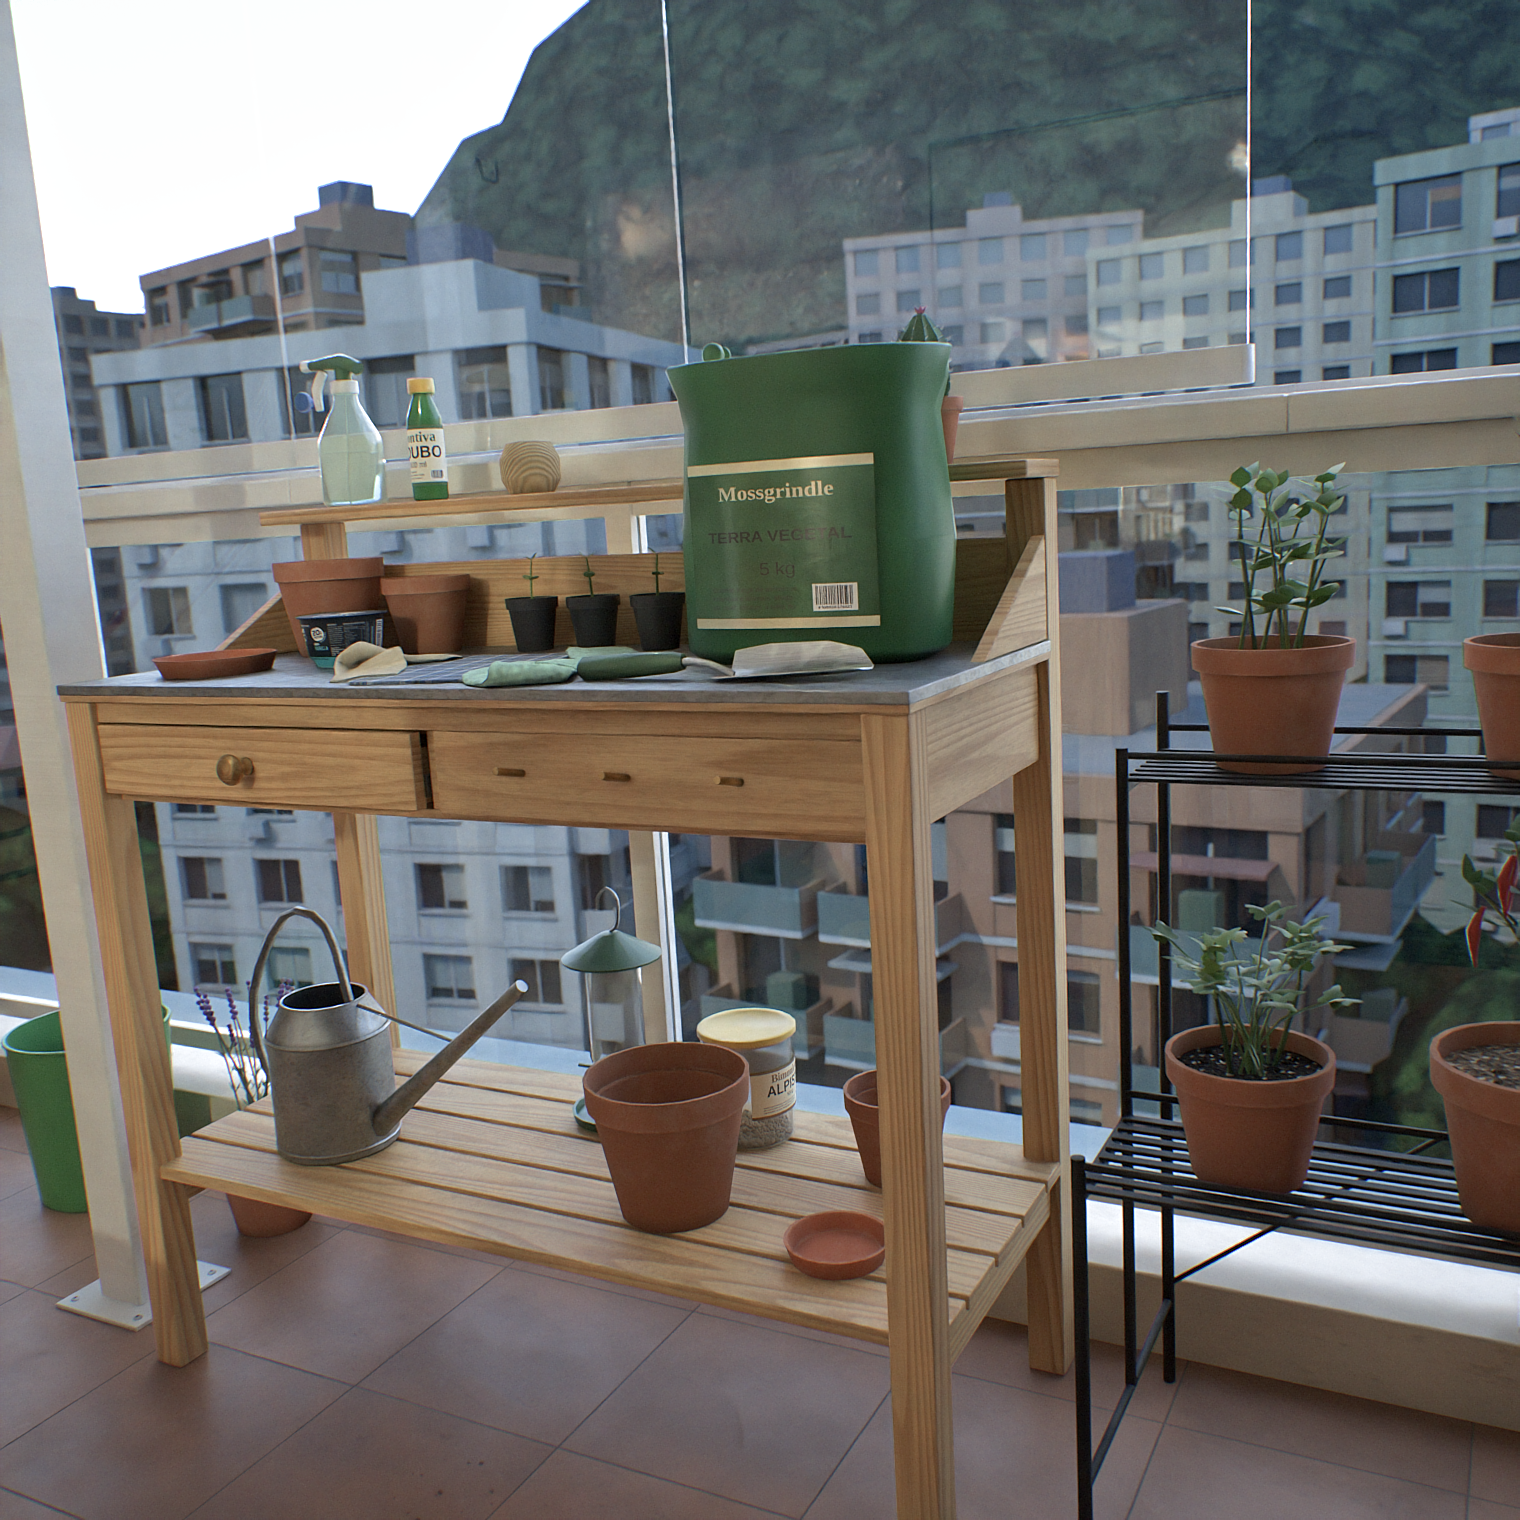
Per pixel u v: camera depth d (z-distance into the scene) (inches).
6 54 68.42
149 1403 68.95
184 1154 71.36
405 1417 66.67
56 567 71.54
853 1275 56.16
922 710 48.53
